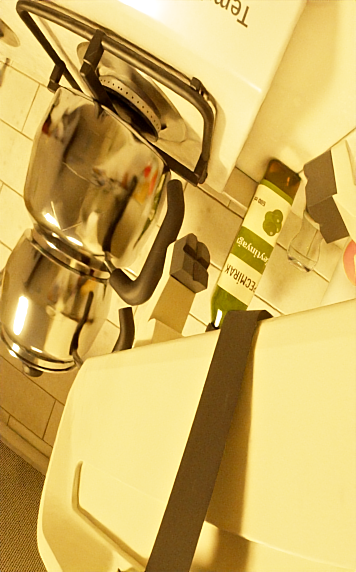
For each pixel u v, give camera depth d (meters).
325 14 0.169
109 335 0.597
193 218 0.575
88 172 0.238
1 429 0.597
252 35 0.156
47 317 0.267
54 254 0.272
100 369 0.119
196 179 0.311
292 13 0.142
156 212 0.303
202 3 0.155
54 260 0.267
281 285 0.582
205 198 0.571
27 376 0.609
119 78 0.270
